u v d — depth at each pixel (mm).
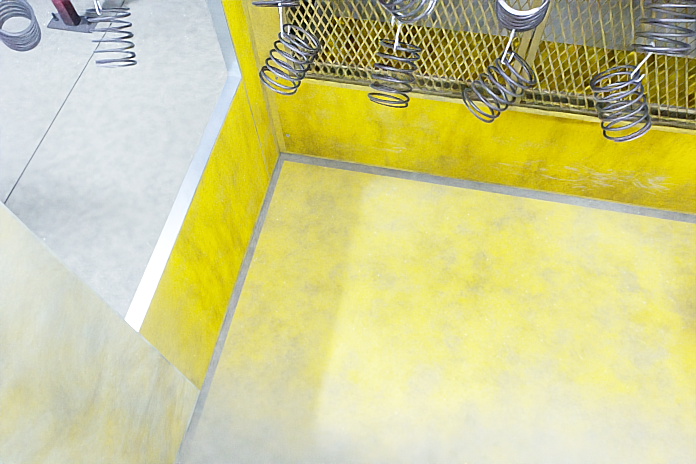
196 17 2721
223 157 1699
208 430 1781
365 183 2215
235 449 1750
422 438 1747
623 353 1852
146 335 1394
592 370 1829
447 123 1948
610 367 1832
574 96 1753
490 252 2049
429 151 2100
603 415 1762
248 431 1775
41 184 2269
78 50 2638
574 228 2085
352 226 2122
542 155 1988
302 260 2060
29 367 974
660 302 1934
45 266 972
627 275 1987
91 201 2221
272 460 1731
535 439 1734
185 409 1738
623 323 1902
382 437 1752
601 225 2087
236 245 1955
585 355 1853
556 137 1895
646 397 1782
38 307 972
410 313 1946
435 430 1757
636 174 1971
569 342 1877
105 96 2490
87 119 2429
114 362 1260
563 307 1937
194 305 1667
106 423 1270
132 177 2270
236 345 1911
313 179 2233
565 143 1911
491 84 1740
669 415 1755
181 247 1508
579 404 1780
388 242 2084
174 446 1699
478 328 1911
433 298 1970
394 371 1850
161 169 2285
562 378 1820
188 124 2395
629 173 1974
